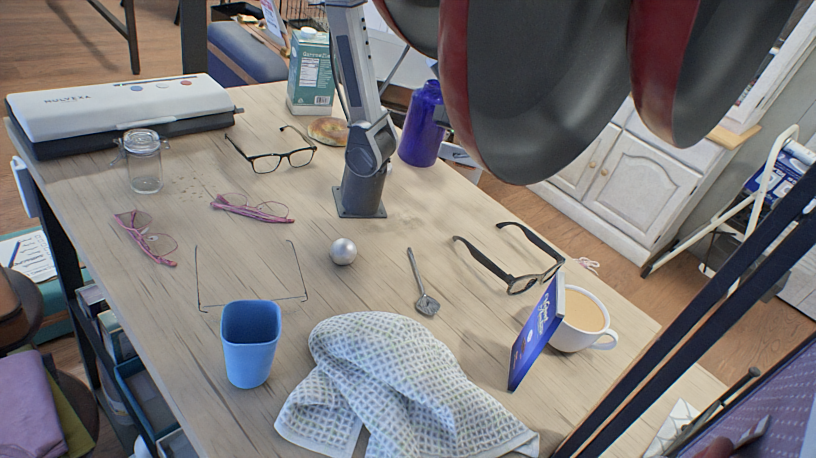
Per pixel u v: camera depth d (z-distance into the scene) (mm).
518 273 881
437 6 509
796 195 359
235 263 738
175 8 3680
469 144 362
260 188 886
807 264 2538
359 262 804
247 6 3448
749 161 2481
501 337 755
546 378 716
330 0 702
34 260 1467
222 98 976
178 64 3038
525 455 615
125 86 916
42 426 714
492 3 375
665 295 2454
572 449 592
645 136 2370
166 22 3456
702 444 419
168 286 677
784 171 1982
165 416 972
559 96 515
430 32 502
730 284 410
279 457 542
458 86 319
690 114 399
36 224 1840
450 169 1097
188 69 1044
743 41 415
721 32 411
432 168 1082
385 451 567
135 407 944
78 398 808
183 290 678
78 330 1192
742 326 2415
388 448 556
